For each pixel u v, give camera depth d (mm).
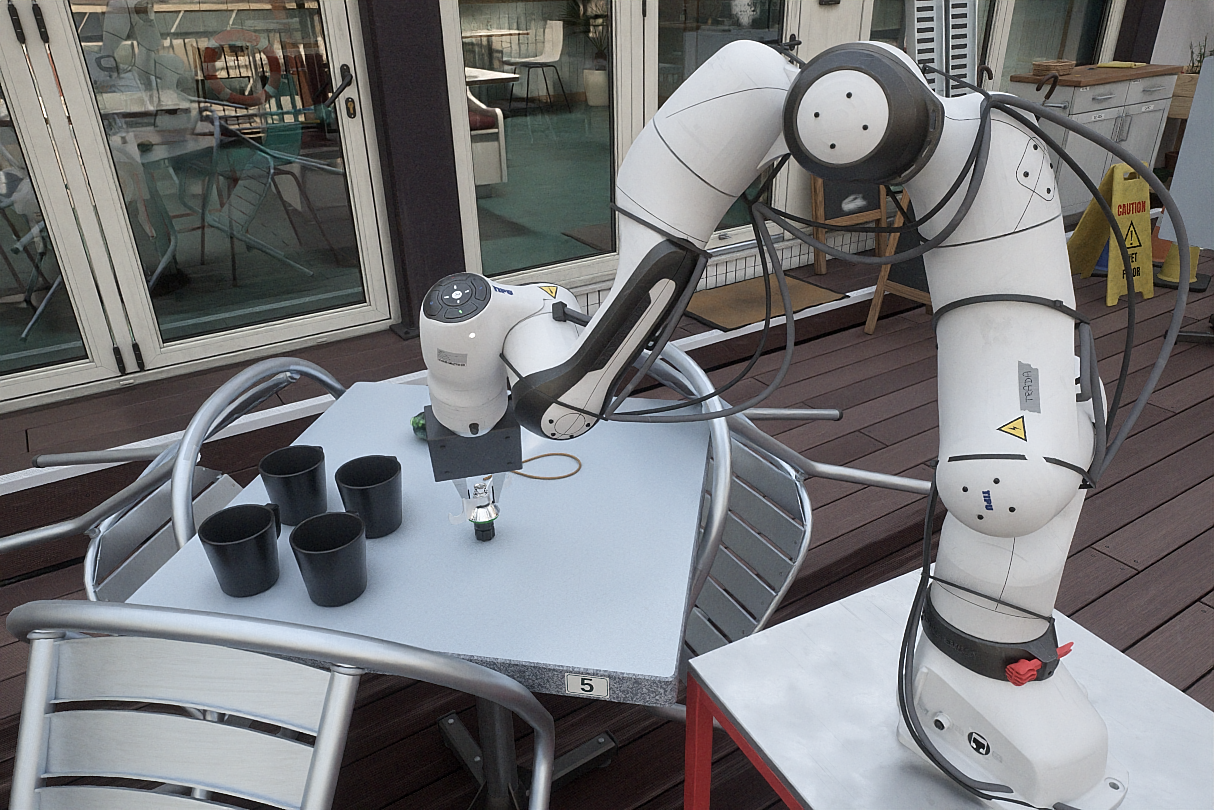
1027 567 789
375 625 1034
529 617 1041
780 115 743
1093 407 739
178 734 767
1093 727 820
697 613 1596
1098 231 4188
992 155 674
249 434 2547
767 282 834
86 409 2624
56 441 2442
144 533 1521
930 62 4060
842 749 885
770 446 1415
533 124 7704
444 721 1775
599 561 1138
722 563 1603
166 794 755
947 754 865
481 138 4900
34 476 2271
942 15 4001
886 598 1096
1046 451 679
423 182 2957
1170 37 5290
